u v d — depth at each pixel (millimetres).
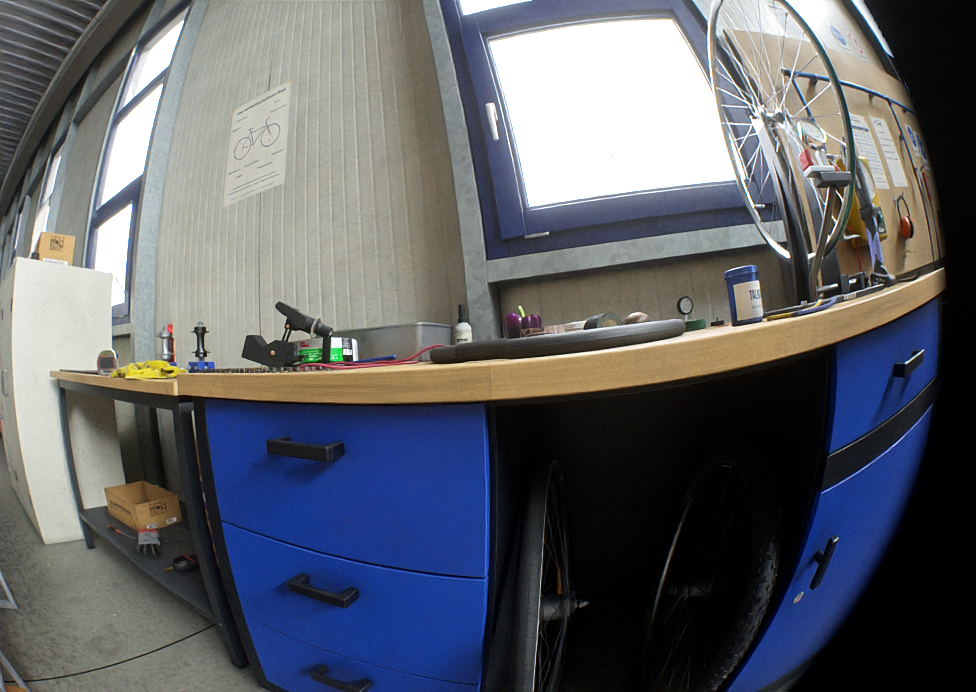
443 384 440
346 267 1475
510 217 1083
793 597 144
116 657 528
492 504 435
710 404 743
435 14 1251
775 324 263
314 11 1766
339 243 1500
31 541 984
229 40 2122
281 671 533
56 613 589
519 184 1092
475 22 1180
